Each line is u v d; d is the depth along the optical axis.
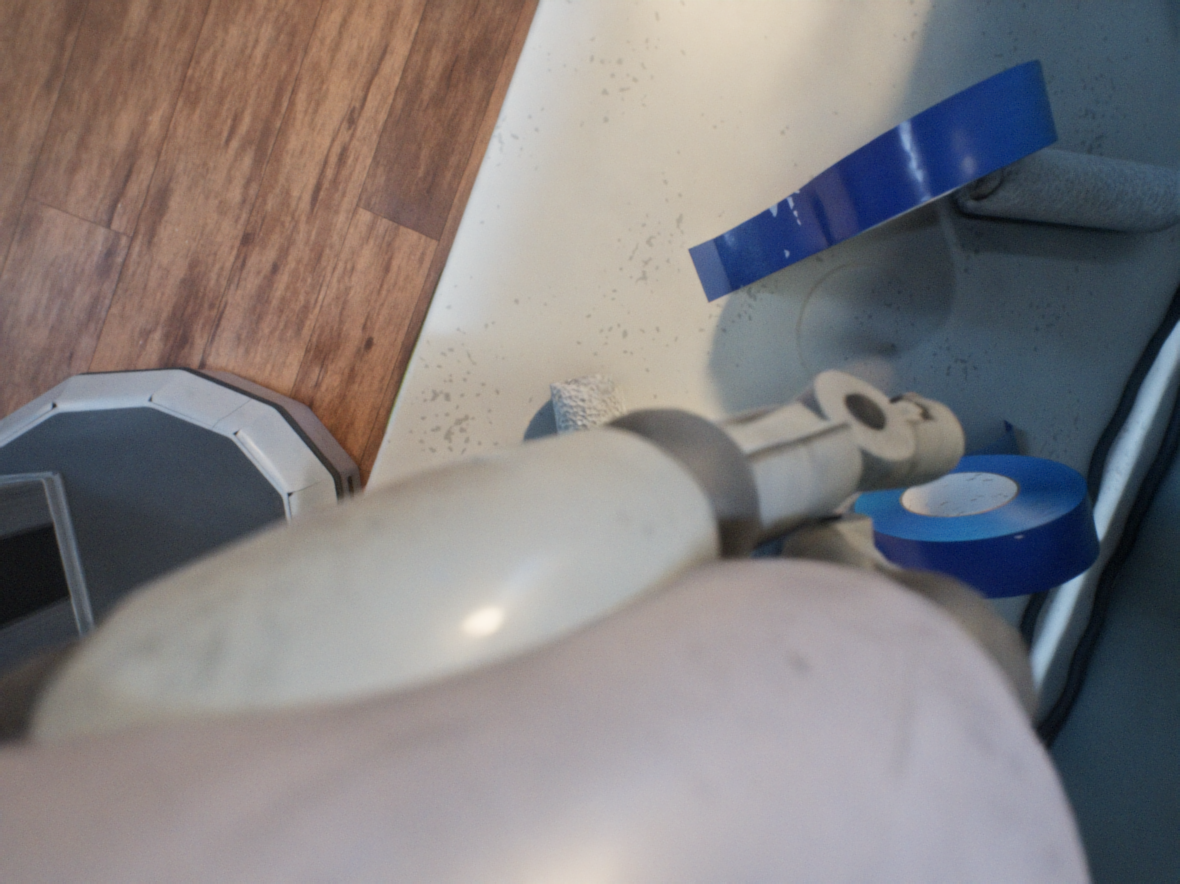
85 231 0.924
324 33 0.963
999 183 0.250
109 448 0.757
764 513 0.051
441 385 0.233
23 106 0.885
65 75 0.891
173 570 0.794
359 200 1.009
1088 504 0.203
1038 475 0.228
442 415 0.234
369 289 1.032
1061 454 0.312
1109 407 0.316
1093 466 0.314
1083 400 0.311
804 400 0.068
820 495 0.058
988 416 0.298
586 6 0.226
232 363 0.997
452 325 0.230
